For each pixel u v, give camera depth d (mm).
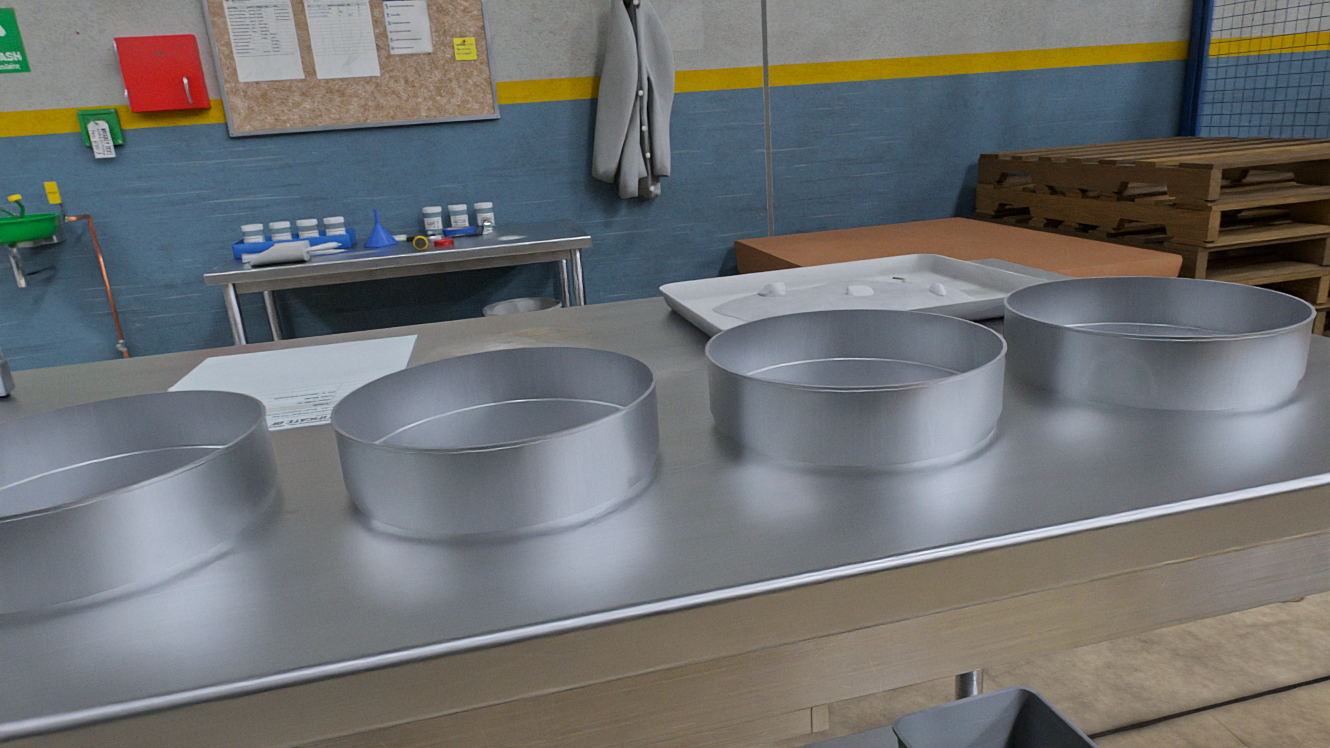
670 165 3415
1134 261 2524
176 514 448
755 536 440
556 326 929
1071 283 740
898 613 418
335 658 362
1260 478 464
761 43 3366
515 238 2888
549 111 3251
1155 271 2540
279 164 3084
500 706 423
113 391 798
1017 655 494
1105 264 2510
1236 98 3940
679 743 525
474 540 458
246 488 490
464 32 3091
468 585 413
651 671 395
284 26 2952
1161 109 3864
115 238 3027
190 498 454
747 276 1012
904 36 3493
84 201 2973
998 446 531
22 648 386
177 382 813
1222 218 3026
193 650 375
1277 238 2629
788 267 2928
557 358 639
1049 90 3710
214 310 3168
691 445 568
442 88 3125
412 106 3118
